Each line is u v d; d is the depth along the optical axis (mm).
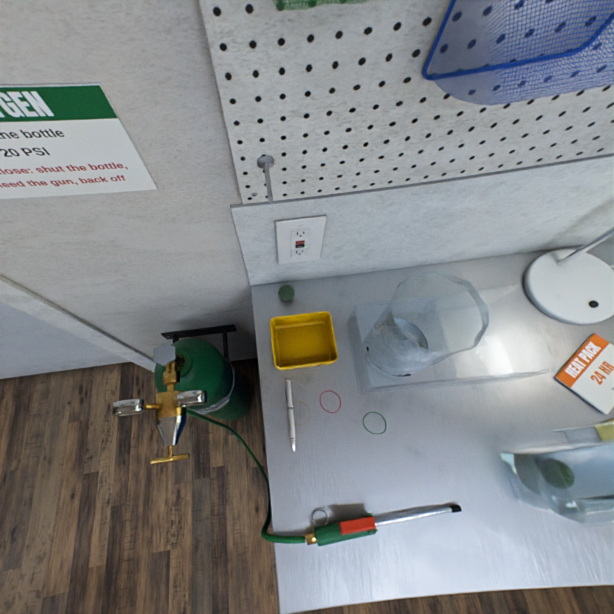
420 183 572
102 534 1471
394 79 387
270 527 1465
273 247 688
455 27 351
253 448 1561
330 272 825
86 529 1478
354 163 490
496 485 699
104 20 329
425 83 397
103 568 1436
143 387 1657
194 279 794
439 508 677
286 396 752
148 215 570
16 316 1067
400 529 675
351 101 402
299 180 506
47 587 1424
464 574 655
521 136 492
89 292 797
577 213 724
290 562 660
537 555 665
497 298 825
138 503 1502
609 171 613
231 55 344
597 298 799
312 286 841
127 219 574
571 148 530
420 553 664
